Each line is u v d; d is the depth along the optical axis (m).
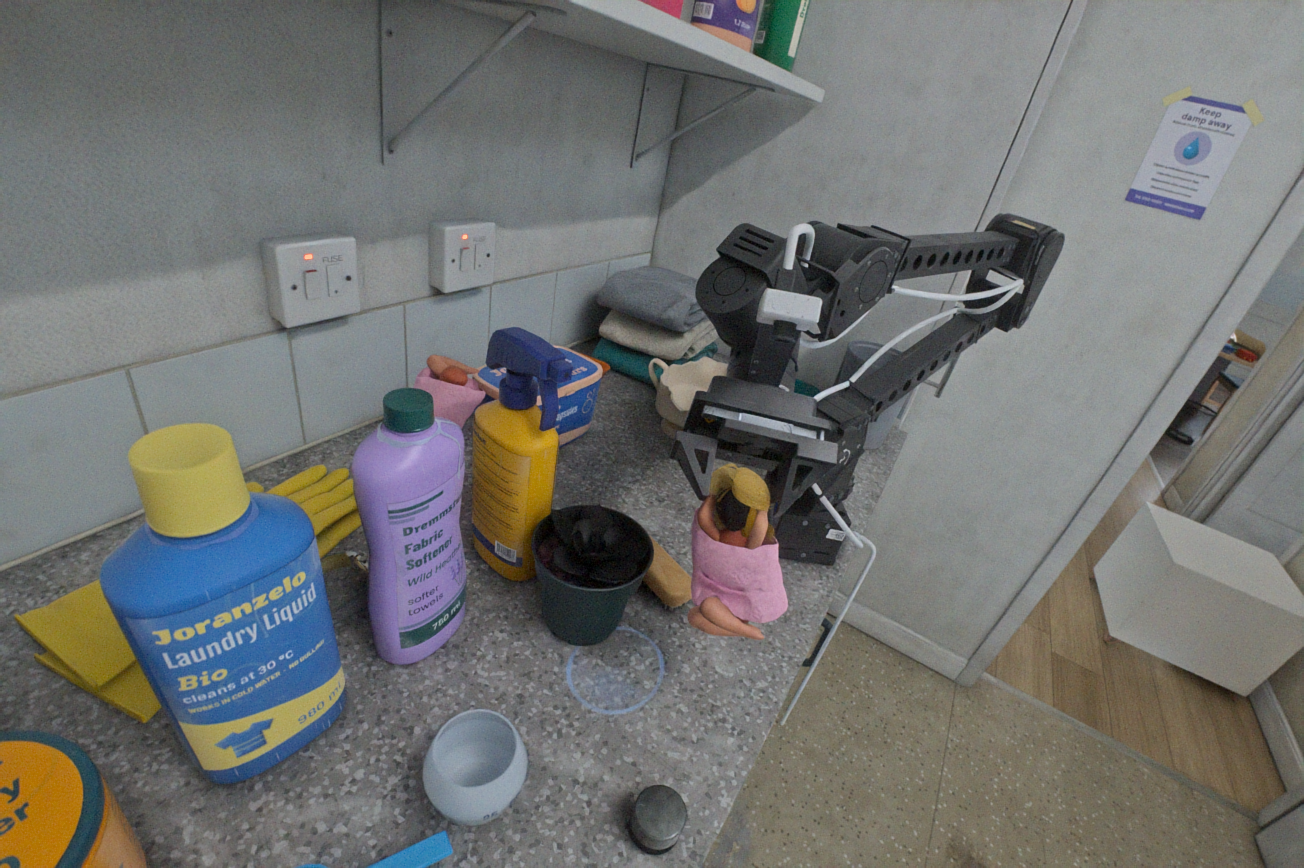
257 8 0.445
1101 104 1.080
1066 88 1.099
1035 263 0.666
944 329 0.709
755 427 0.413
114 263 0.436
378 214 0.628
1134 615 1.921
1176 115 1.025
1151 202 1.096
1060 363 1.292
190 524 0.267
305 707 0.367
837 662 1.711
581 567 0.474
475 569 0.564
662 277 1.012
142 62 0.397
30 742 0.261
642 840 0.372
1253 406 2.718
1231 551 1.945
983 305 0.735
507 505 0.511
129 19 0.379
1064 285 1.231
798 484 0.427
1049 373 1.311
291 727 0.364
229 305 0.530
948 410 1.464
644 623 0.552
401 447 0.367
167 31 0.401
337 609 0.466
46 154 0.372
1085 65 1.069
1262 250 1.021
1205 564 1.826
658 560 0.582
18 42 0.336
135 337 0.471
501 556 0.547
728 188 1.056
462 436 0.415
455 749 0.399
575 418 0.770
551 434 0.497
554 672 0.485
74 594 0.423
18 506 0.434
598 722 0.454
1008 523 1.488
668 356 0.944
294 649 0.339
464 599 0.494
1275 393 2.559
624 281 0.950
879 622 1.788
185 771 0.354
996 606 1.588
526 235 0.851
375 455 0.362
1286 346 2.641
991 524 1.512
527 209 0.829
